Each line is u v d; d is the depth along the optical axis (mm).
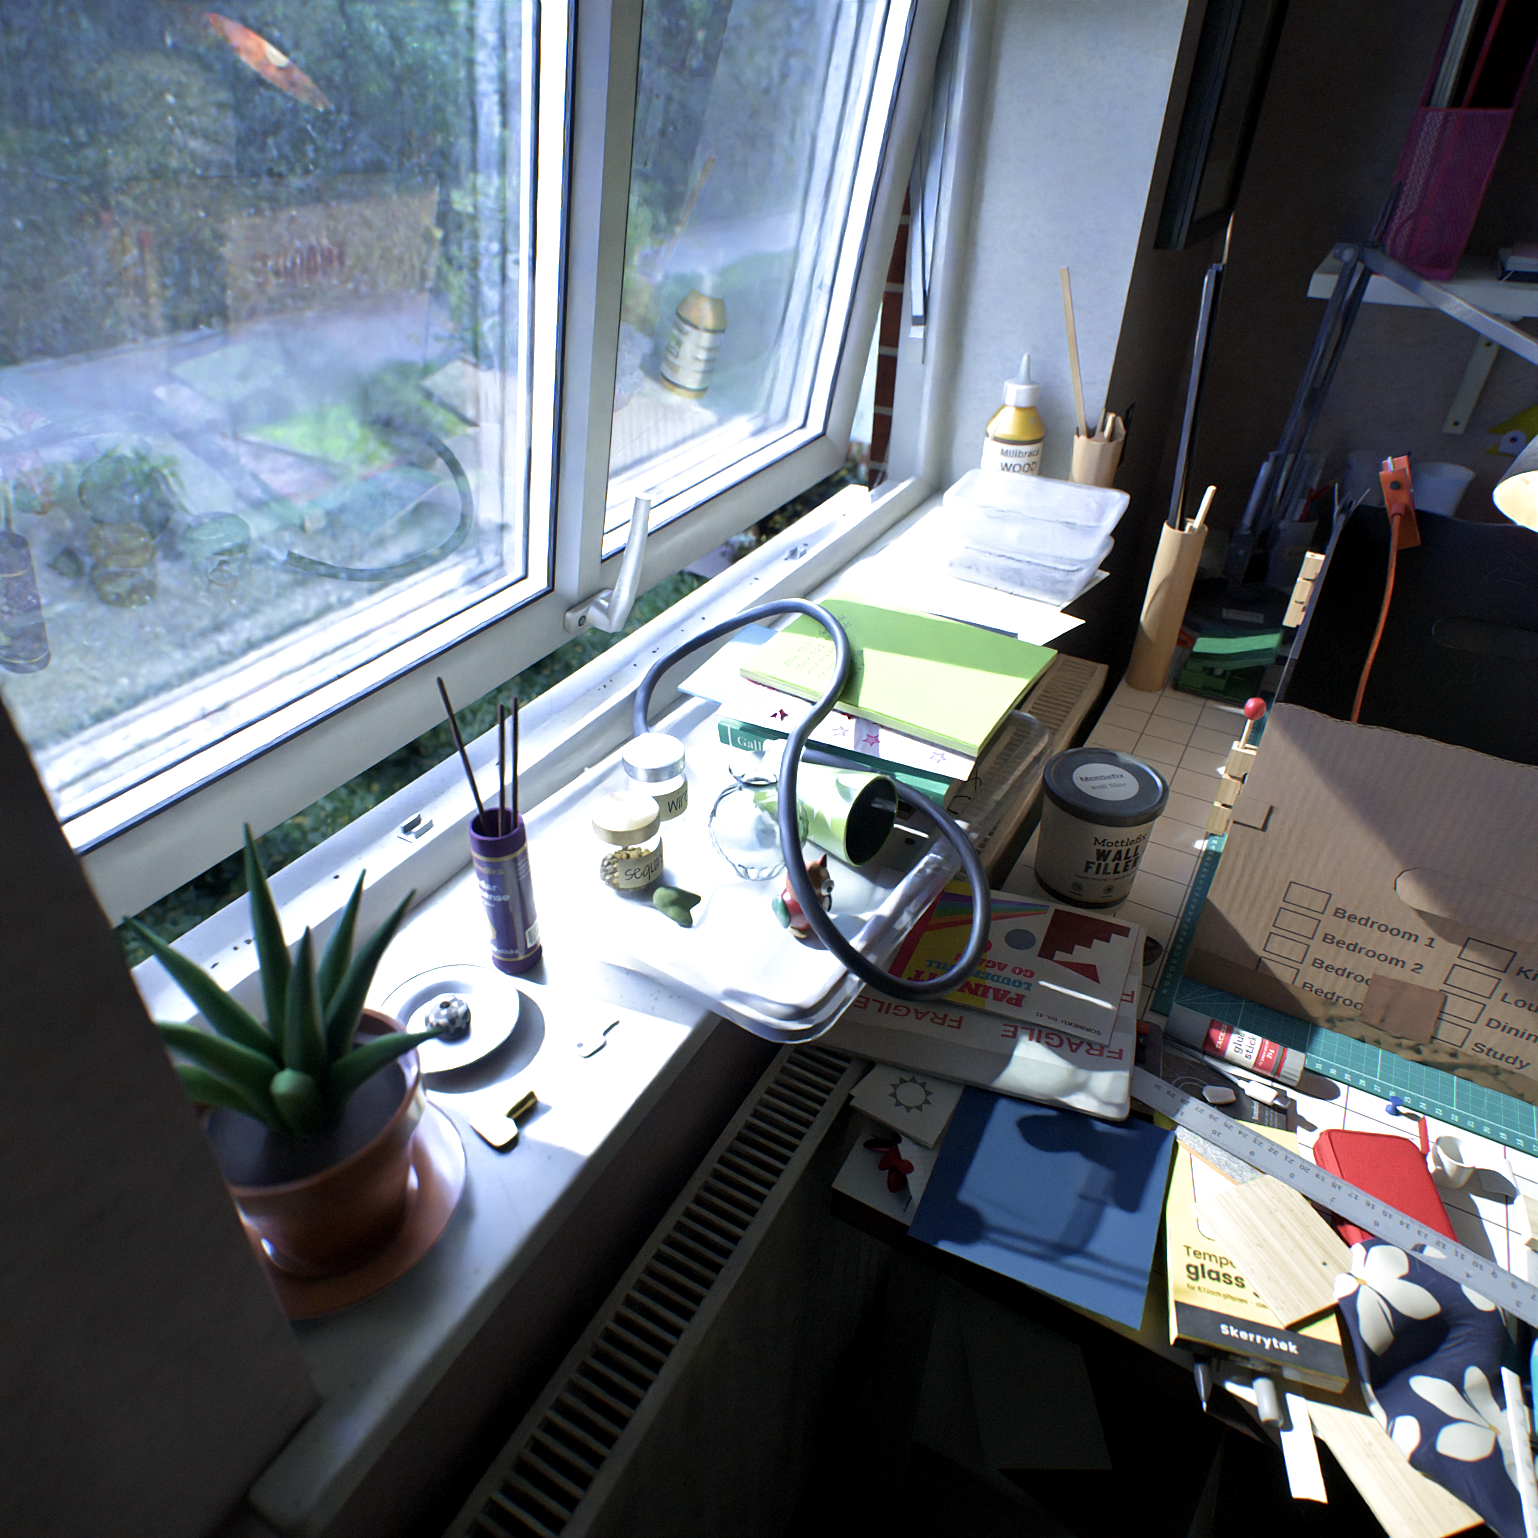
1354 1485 610
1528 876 714
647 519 927
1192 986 882
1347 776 740
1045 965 856
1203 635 1324
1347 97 1440
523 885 635
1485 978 763
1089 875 921
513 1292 593
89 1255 335
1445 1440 586
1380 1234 669
